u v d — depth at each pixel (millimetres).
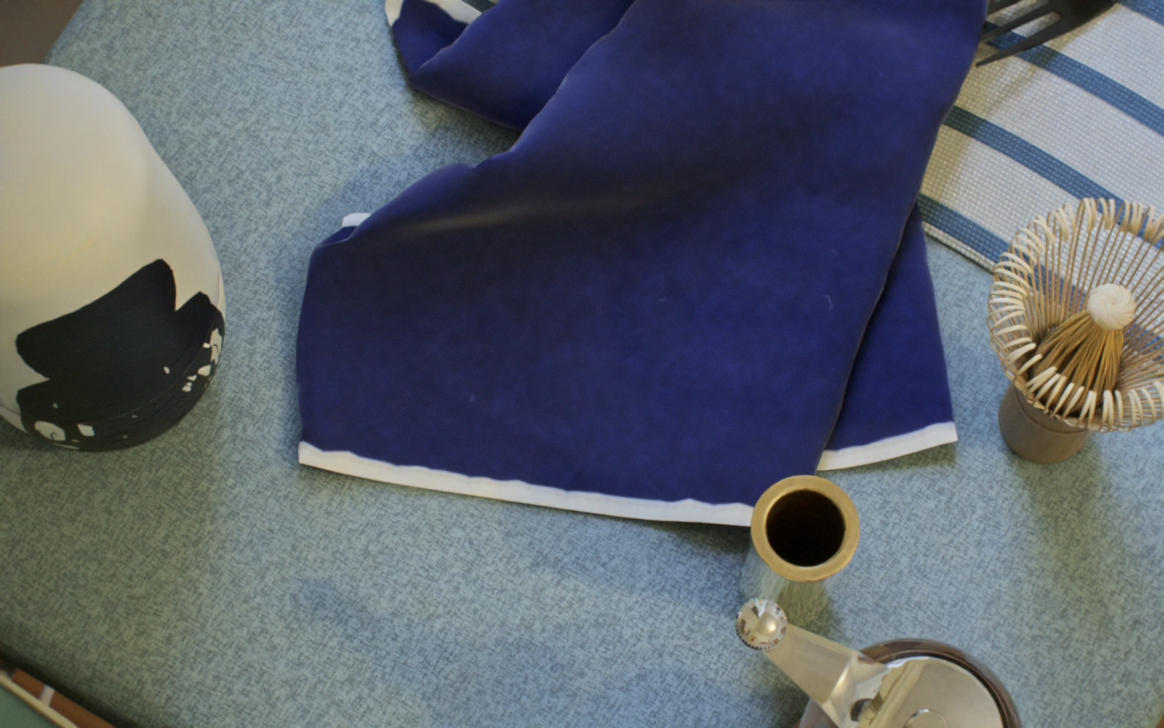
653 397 851
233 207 869
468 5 877
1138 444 851
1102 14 888
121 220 709
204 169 872
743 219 864
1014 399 824
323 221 868
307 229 867
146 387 780
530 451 847
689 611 836
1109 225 758
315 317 852
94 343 742
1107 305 747
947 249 867
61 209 702
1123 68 883
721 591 838
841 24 863
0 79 715
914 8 867
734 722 828
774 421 840
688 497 839
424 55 877
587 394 851
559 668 831
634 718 828
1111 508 846
